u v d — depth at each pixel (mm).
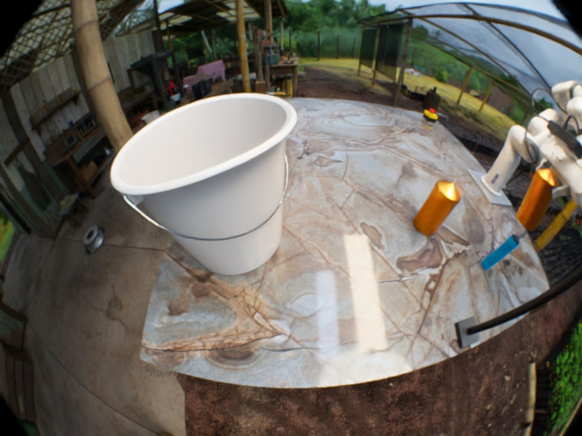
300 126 764
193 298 341
